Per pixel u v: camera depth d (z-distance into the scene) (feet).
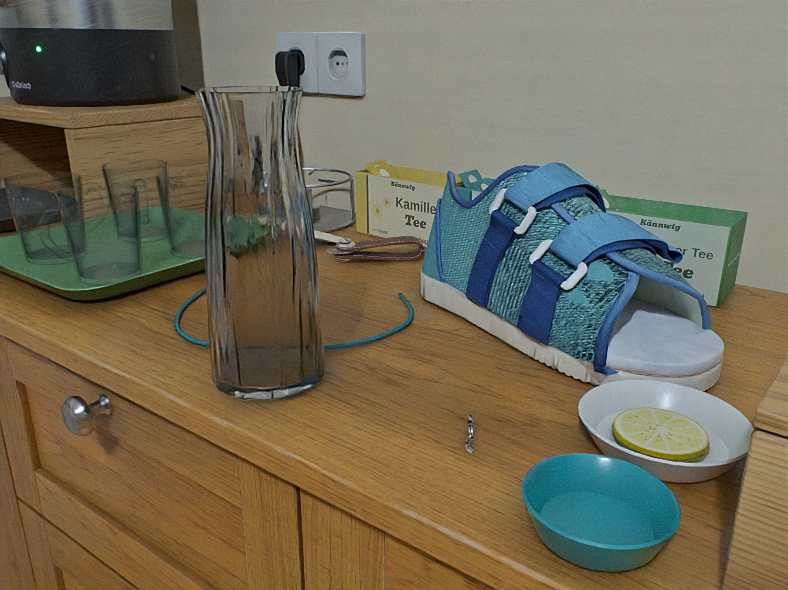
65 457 2.255
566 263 1.718
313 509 1.466
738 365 1.759
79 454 2.183
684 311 1.817
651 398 1.521
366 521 1.291
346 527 1.414
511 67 2.689
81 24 2.924
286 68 3.222
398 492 1.264
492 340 1.898
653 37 2.352
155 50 3.149
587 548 1.039
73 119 2.775
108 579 2.249
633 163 2.507
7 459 2.513
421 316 2.060
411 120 3.040
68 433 2.189
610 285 1.656
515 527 1.176
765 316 2.067
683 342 1.666
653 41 2.355
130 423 1.864
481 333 1.943
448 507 1.225
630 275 1.668
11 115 3.040
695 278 2.142
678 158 2.409
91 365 1.794
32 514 2.508
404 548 1.323
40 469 2.389
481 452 1.386
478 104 2.819
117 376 1.725
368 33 3.052
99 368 1.772
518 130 2.744
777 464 0.934
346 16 3.098
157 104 3.179
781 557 0.967
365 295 2.226
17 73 3.040
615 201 2.436
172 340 1.894
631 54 2.409
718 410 1.444
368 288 2.288
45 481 2.347
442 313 2.082
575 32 2.504
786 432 0.916
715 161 2.340
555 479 1.234
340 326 1.987
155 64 3.161
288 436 1.440
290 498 1.507
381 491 1.267
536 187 1.786
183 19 3.760
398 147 3.123
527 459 1.364
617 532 1.146
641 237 1.742
